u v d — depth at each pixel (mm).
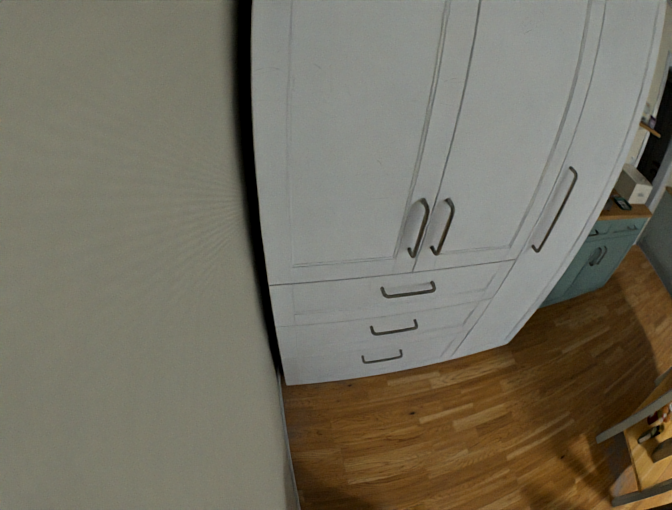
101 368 98
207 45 308
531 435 1263
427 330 1234
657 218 2175
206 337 298
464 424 1359
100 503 54
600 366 1528
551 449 1171
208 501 164
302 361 1226
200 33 267
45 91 60
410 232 820
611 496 781
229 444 289
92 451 68
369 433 1335
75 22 63
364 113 583
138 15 118
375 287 955
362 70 520
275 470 636
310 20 439
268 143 587
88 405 78
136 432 110
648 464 689
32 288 61
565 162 734
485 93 571
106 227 121
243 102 768
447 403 1453
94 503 51
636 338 1656
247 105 884
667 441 674
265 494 408
